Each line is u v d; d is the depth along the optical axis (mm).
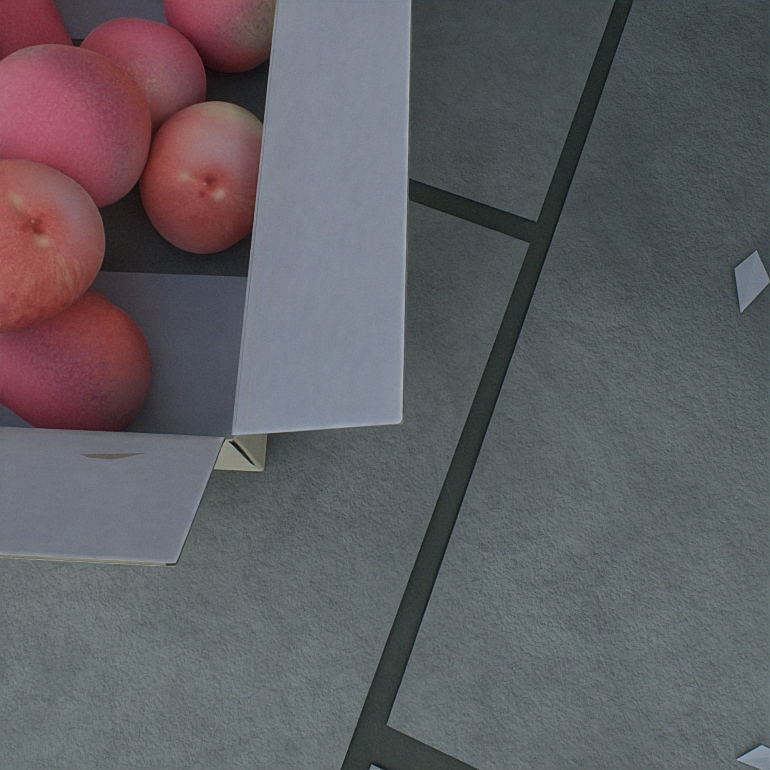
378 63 342
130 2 535
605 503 405
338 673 377
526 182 478
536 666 377
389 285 297
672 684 373
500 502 406
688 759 361
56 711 374
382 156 322
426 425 422
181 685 377
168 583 394
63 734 370
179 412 427
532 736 366
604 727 367
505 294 450
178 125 404
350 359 296
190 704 373
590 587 390
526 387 429
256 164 409
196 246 425
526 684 374
